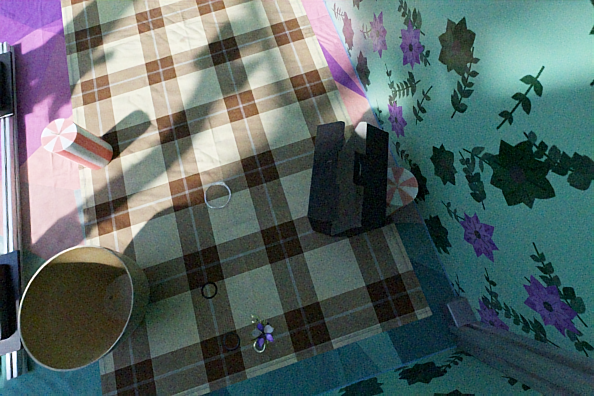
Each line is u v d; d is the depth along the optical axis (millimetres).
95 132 635
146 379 496
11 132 629
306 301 518
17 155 625
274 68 657
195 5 720
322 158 422
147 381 495
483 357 406
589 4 190
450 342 489
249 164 596
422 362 472
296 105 628
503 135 295
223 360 498
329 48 665
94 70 681
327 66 651
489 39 275
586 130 216
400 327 499
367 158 414
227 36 688
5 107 634
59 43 710
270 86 644
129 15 722
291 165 590
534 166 271
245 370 492
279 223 559
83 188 600
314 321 508
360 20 540
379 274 524
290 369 490
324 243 544
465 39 304
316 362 491
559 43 216
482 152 333
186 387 490
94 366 507
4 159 606
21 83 682
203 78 659
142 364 503
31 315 435
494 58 276
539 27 226
